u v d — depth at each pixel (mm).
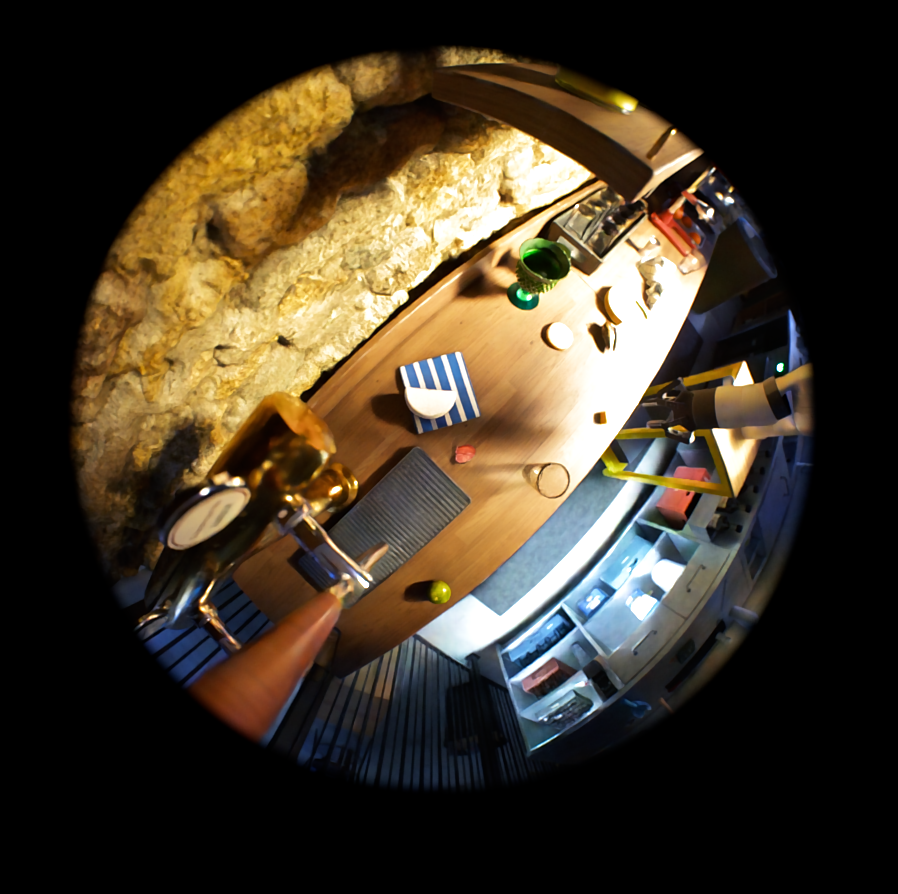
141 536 271
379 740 1200
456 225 421
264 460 155
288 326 334
